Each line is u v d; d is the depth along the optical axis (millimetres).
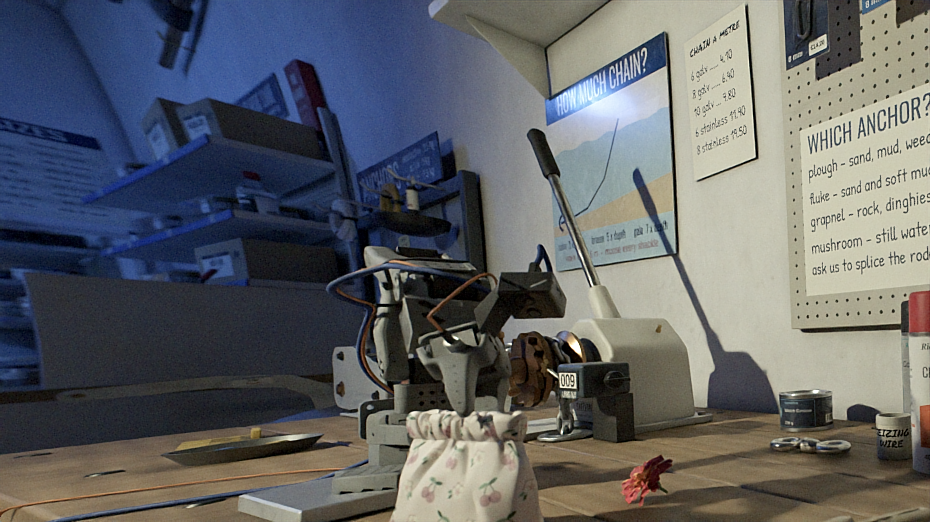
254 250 2977
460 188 2108
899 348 978
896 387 986
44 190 5194
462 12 1613
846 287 1017
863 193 985
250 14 3407
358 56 2737
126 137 5358
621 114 1500
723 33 1232
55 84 5277
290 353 2884
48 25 5313
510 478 444
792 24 1004
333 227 2738
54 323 2633
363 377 1540
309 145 3052
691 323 1367
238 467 925
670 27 1363
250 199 3015
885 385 1001
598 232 1606
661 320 1120
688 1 1315
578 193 1667
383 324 614
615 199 1541
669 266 1415
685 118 1345
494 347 510
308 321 2916
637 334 1047
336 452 971
